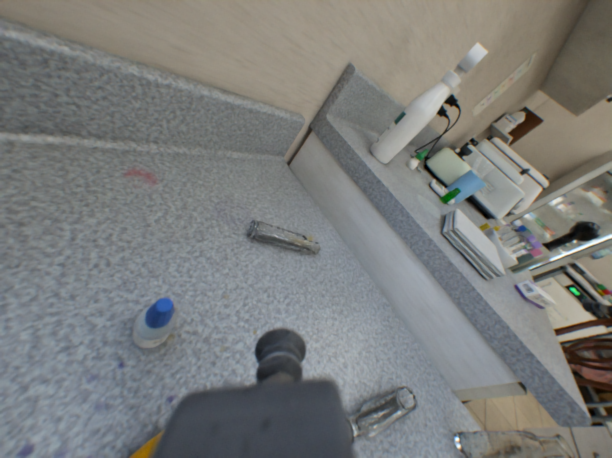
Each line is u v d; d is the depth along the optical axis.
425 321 0.411
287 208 0.400
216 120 0.331
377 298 0.390
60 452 0.133
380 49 0.432
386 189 0.411
